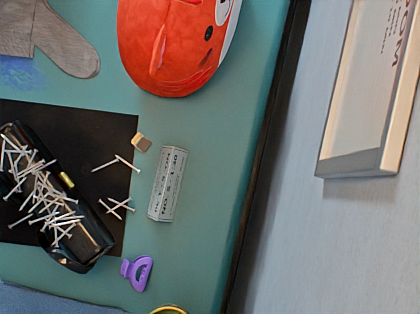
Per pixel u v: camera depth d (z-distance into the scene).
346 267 0.612
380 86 0.604
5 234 1.537
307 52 1.430
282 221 1.192
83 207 1.422
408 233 0.452
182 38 1.285
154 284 1.537
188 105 1.548
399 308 0.435
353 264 0.588
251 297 1.446
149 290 1.537
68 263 1.385
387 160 0.508
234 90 1.549
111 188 1.540
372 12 0.727
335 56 0.993
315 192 0.892
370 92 0.642
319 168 0.799
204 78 1.421
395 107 0.509
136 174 1.544
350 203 0.657
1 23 1.548
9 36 1.547
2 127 1.419
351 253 0.605
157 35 1.280
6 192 1.436
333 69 0.983
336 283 0.639
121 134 1.543
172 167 1.485
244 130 1.546
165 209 1.494
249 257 1.743
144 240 1.540
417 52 0.510
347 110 0.745
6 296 1.517
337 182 0.751
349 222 0.643
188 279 1.538
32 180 1.400
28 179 1.400
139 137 1.542
